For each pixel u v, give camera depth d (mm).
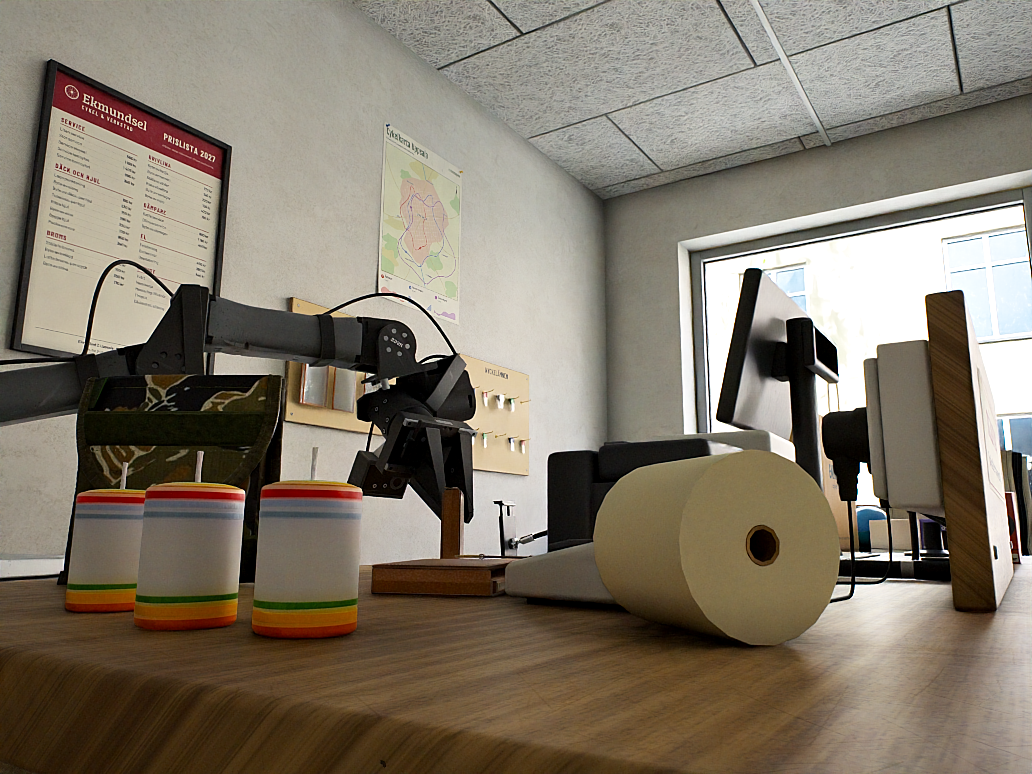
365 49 2481
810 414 1287
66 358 751
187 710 200
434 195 2709
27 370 744
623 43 2638
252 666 229
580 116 3105
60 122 1634
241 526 333
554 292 3369
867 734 157
